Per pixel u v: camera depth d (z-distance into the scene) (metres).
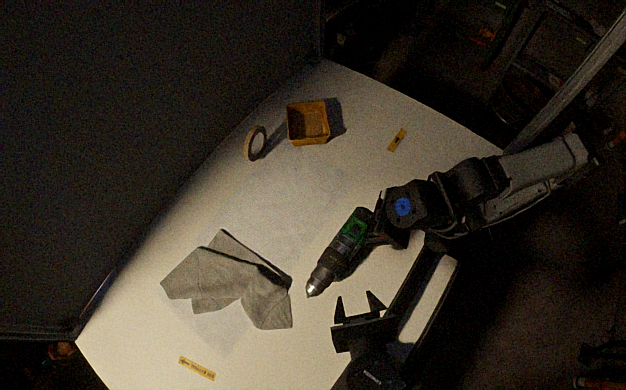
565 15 1.453
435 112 0.961
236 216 0.776
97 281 0.646
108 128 0.487
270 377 0.592
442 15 2.370
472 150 0.891
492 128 1.588
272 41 0.806
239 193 0.808
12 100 0.270
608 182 1.775
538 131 0.700
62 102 0.361
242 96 0.848
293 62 0.979
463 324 1.348
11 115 0.279
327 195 0.808
